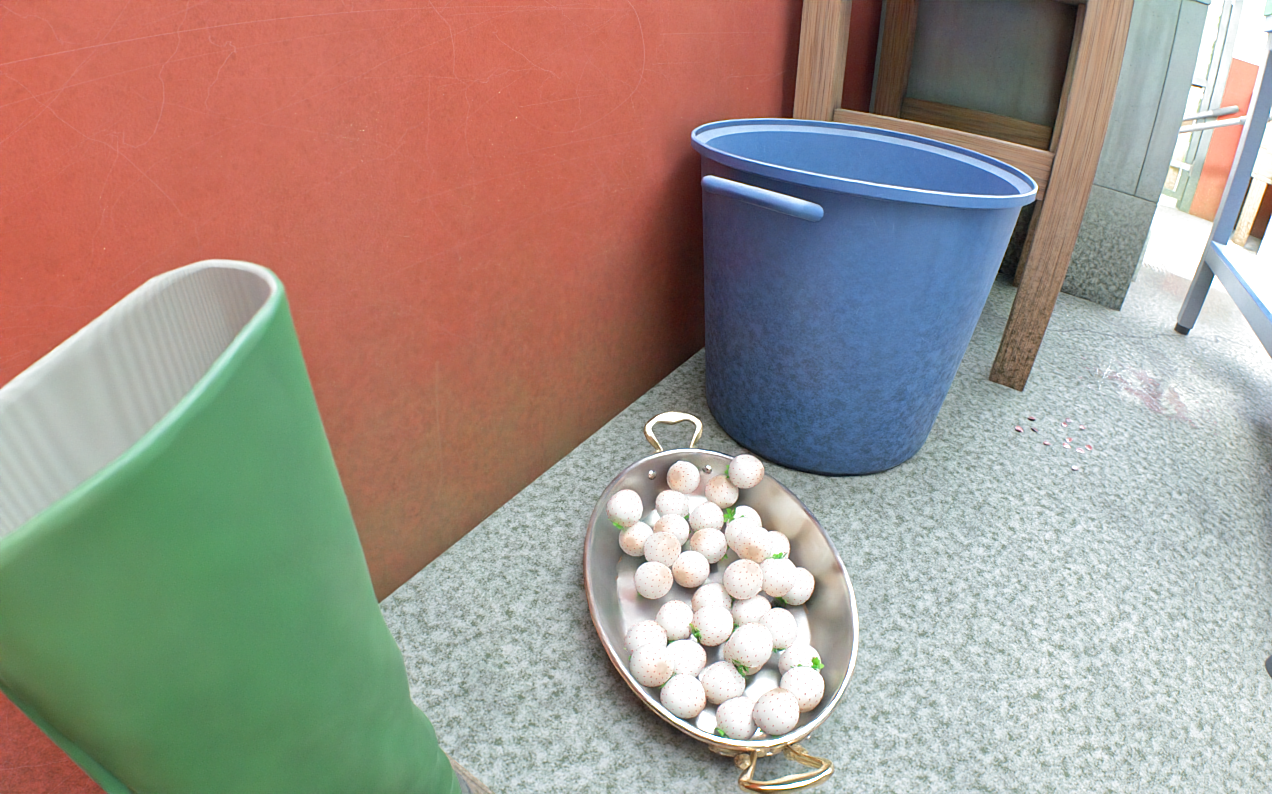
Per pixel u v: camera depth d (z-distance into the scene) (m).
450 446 0.575
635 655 0.466
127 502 0.098
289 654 0.146
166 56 0.258
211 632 0.122
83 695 0.100
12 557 0.082
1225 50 1.856
